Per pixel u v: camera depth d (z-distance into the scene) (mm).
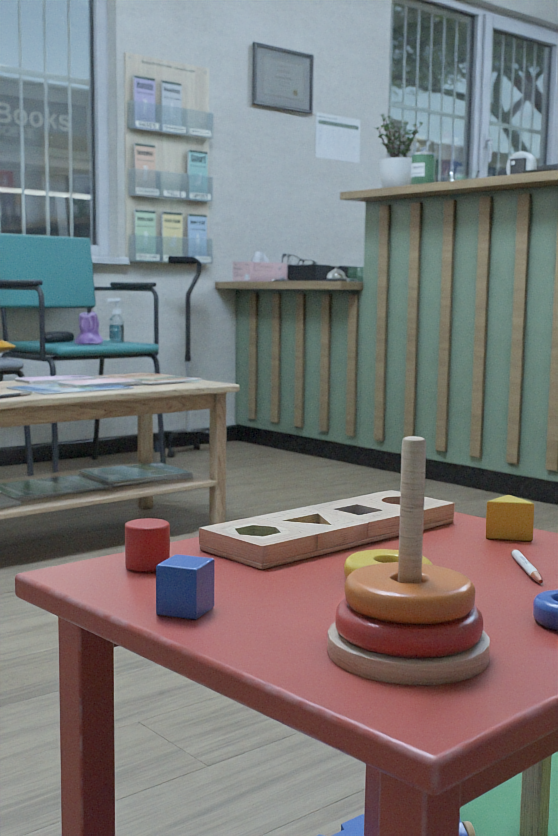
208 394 2792
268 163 4556
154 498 3298
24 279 3703
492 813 1304
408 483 649
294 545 892
